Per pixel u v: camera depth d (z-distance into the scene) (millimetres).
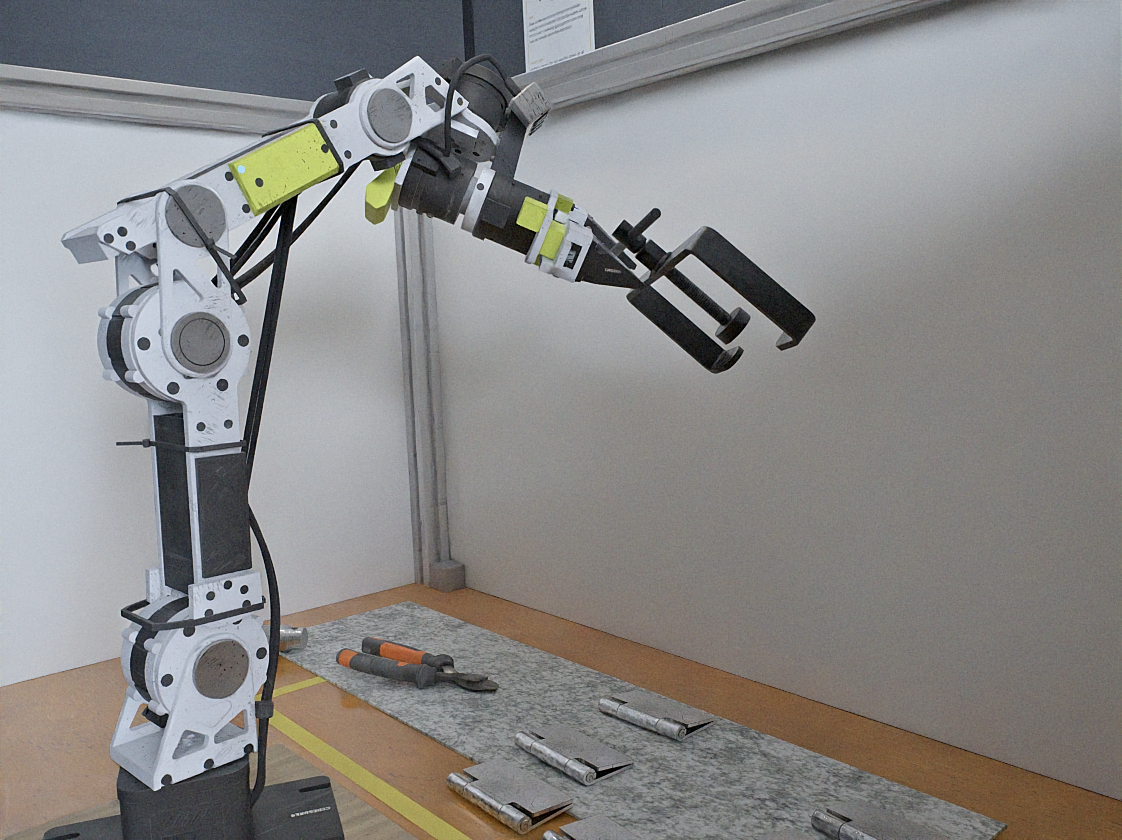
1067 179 744
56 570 1126
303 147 704
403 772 855
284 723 967
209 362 656
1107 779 769
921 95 824
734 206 984
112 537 1164
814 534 953
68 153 1106
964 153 802
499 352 1303
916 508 868
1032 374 779
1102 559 754
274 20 3884
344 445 1362
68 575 1135
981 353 808
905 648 891
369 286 1372
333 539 1360
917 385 855
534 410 1260
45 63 3362
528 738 874
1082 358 749
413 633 1215
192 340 647
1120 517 741
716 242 749
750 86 954
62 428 1120
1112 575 750
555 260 777
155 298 638
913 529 872
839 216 895
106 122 1130
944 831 723
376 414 1393
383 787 829
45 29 3355
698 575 1074
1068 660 782
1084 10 723
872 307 879
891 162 851
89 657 1156
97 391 1143
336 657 1073
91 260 639
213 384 670
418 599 1370
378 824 742
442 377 1411
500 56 2128
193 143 1198
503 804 765
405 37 4278
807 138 912
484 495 1364
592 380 1170
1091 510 756
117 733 699
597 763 825
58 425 1117
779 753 857
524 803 768
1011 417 795
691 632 1091
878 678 916
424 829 759
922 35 818
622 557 1164
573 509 1222
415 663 1076
